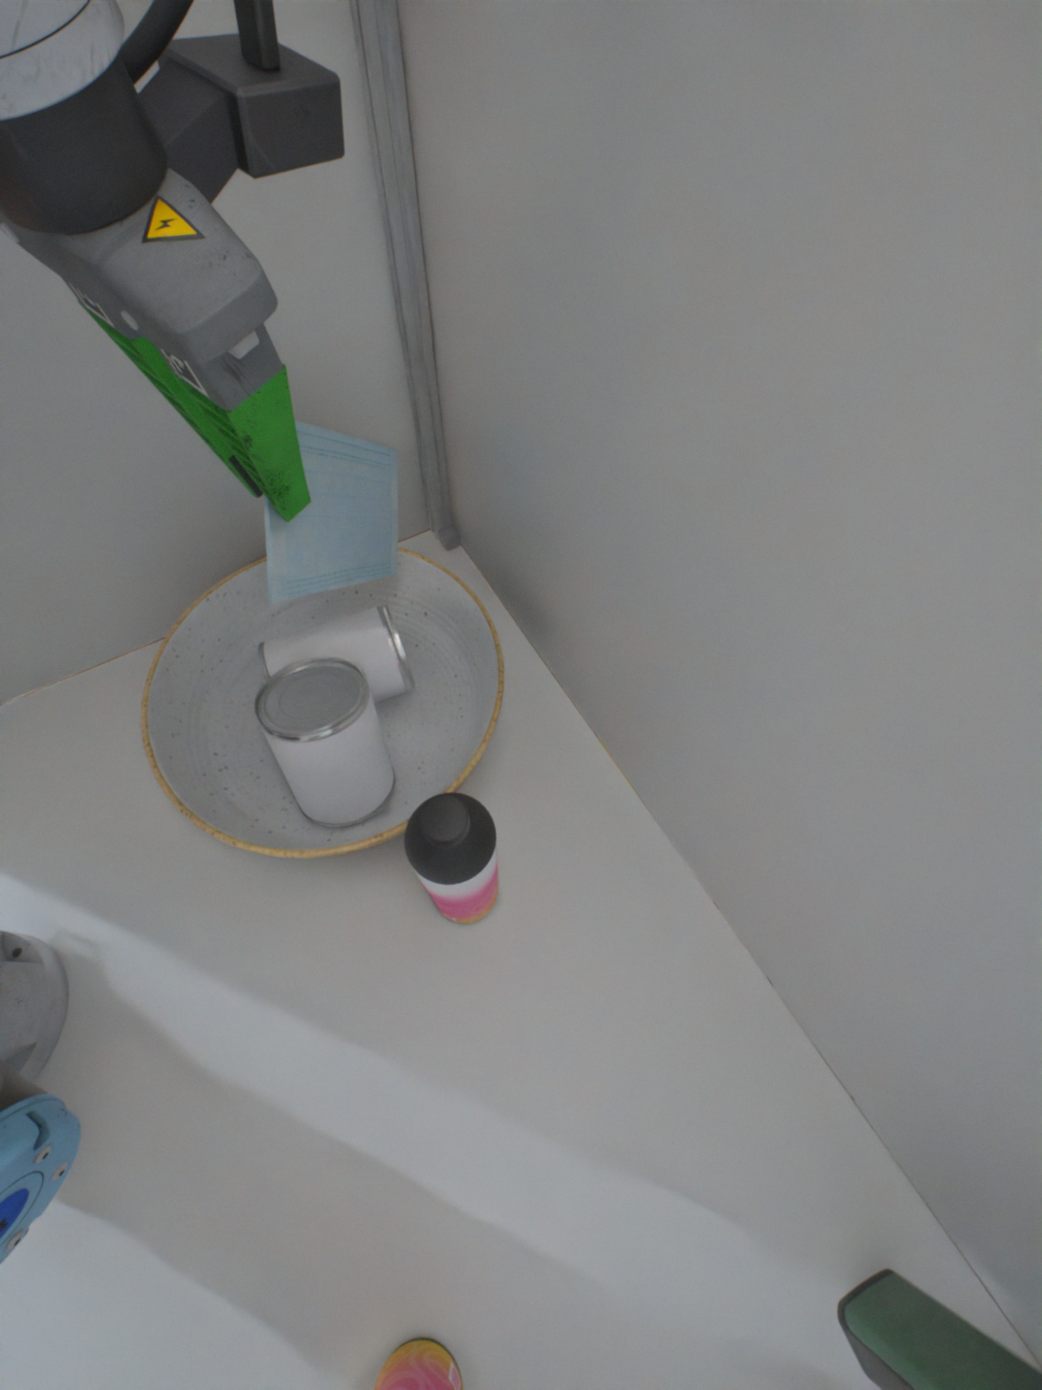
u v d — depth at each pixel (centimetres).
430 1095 42.7
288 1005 45.2
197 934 47.4
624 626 41.4
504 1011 45.3
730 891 45.7
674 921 48.6
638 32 20.7
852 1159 41.5
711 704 36.1
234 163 20.2
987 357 16.1
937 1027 30.9
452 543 65.8
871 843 29.0
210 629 52.1
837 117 16.7
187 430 45.8
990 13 13.2
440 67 31.4
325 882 49.5
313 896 48.9
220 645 53.3
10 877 49.1
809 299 19.7
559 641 53.7
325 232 40.4
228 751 51.4
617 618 41.8
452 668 55.8
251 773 51.1
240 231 37.9
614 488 34.8
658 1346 36.9
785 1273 38.6
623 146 23.4
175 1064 43.2
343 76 34.8
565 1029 44.8
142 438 44.5
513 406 41.2
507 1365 36.3
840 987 37.7
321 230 40.2
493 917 48.5
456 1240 39.0
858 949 34.1
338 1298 37.6
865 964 34.1
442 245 39.8
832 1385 36.2
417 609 57.2
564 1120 42.2
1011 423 16.3
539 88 25.9
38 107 14.6
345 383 49.4
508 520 51.4
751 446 24.5
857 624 23.9
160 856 50.2
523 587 55.6
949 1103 33.0
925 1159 38.0
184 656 50.2
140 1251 38.4
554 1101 42.7
